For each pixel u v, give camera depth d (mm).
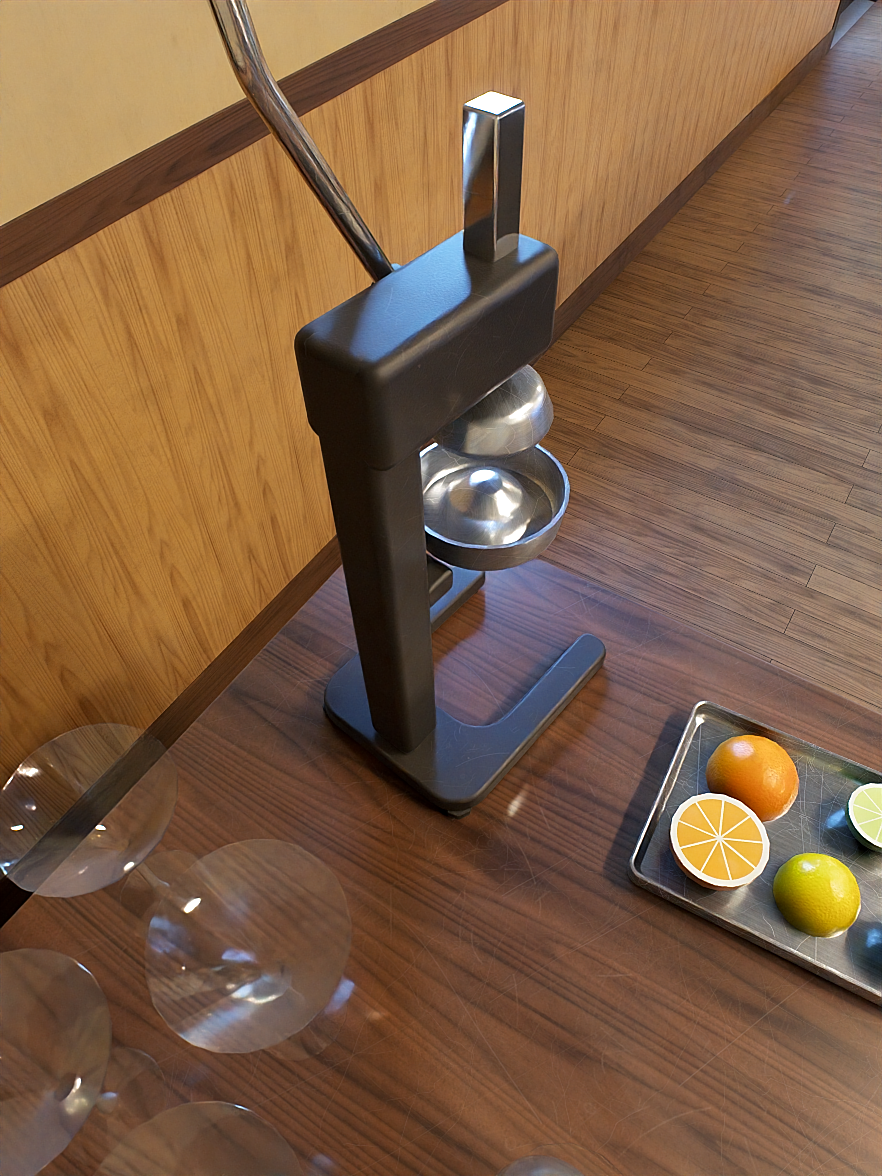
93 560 1307
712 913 576
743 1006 557
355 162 1439
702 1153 505
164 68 1046
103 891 618
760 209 3116
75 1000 570
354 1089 532
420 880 618
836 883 571
